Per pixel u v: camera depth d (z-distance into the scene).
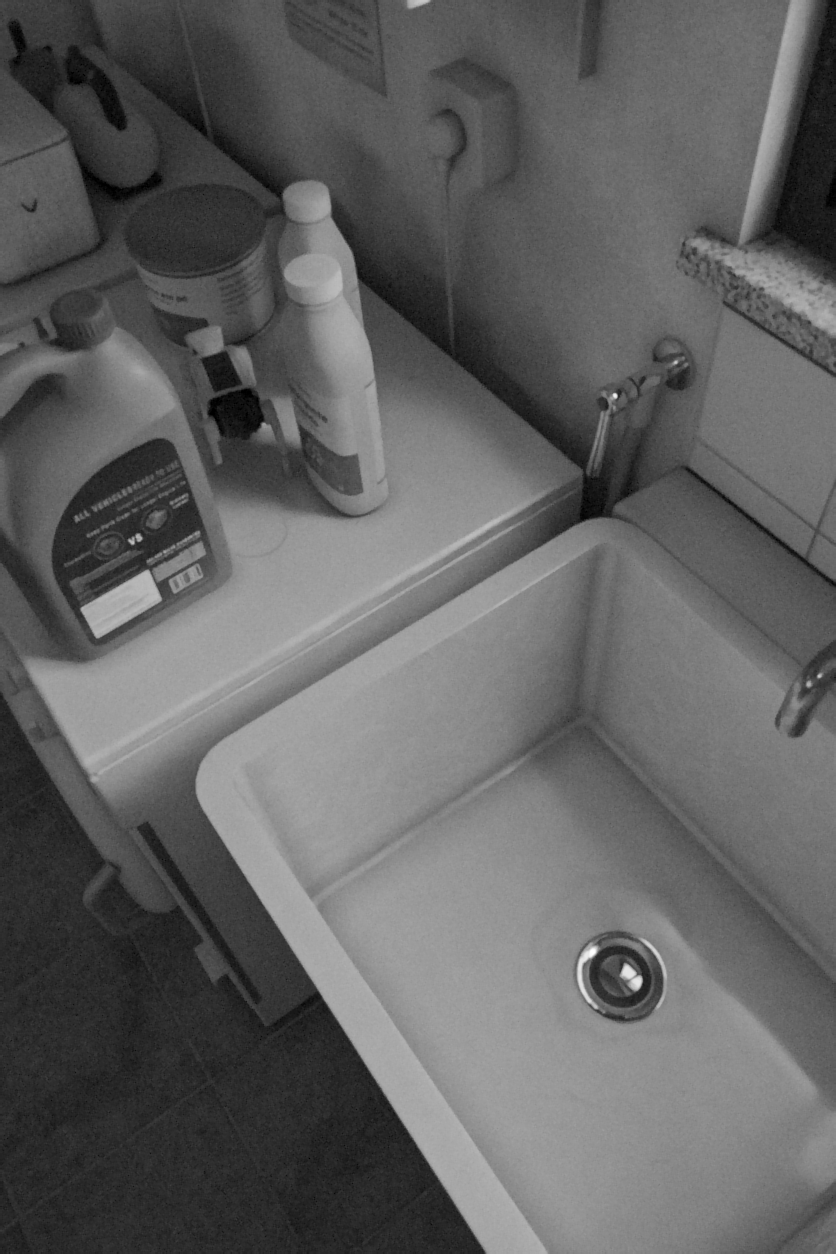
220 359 1.005
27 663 0.909
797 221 0.779
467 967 1.008
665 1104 0.924
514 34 0.882
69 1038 1.544
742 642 0.862
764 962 0.993
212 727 0.917
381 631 0.978
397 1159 1.418
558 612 0.977
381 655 0.878
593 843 1.076
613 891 1.044
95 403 0.744
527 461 1.017
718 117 0.743
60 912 1.663
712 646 0.886
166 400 0.765
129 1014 1.559
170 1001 1.567
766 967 0.990
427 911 1.044
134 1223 1.392
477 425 1.052
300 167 1.372
